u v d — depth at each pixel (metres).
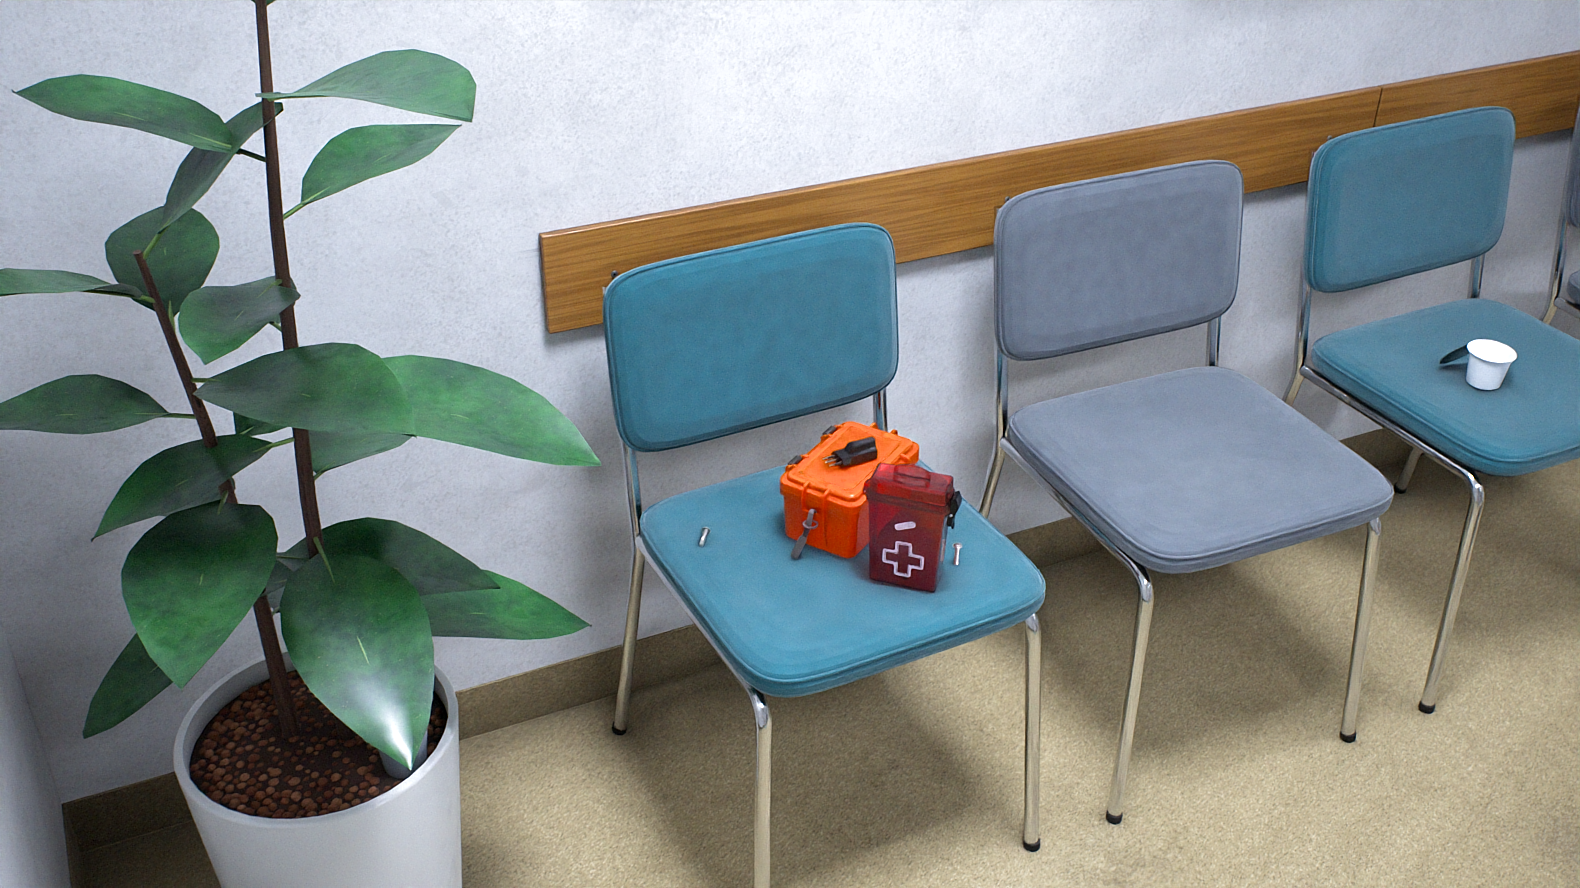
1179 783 2.416
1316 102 2.592
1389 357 2.584
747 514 2.176
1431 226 2.653
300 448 1.677
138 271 1.613
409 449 2.181
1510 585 2.860
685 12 2.039
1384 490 2.252
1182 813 2.361
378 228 2.001
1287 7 2.484
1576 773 2.444
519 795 2.378
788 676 1.893
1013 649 2.688
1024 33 2.288
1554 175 2.983
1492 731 2.524
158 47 1.778
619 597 2.482
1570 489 3.136
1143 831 2.329
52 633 2.081
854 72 2.195
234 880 1.851
